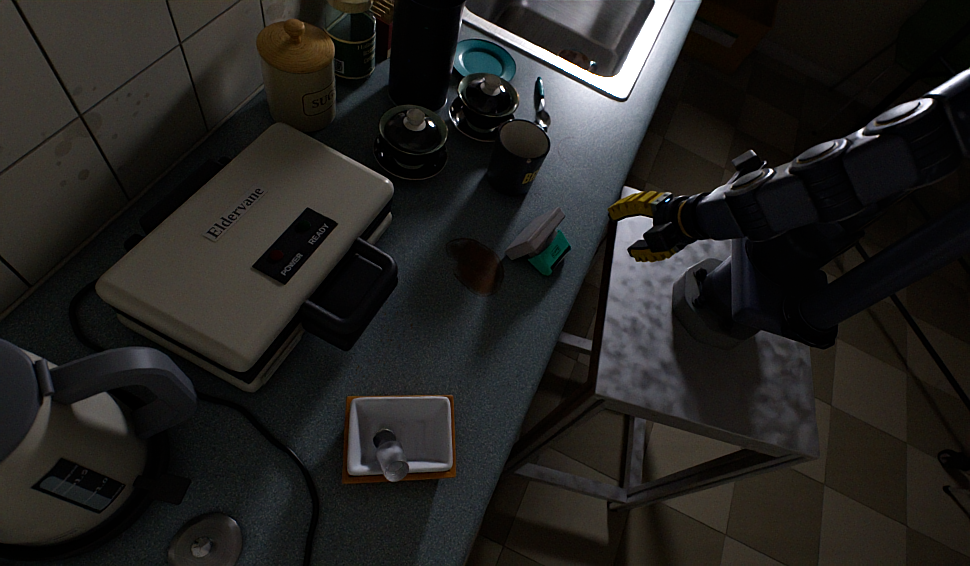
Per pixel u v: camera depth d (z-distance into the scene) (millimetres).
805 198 425
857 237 720
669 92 2599
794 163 432
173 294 559
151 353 450
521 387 725
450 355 722
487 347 741
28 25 492
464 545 617
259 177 650
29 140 543
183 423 606
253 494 589
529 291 800
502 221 849
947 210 587
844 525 1741
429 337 727
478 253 809
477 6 1202
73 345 616
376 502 615
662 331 944
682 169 2361
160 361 455
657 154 2368
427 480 640
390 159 839
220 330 553
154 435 577
